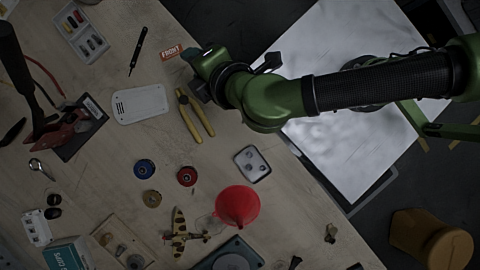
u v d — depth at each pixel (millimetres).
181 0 1317
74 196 552
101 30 496
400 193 1537
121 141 535
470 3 804
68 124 476
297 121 652
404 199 1545
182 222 547
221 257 549
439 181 1535
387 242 1593
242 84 273
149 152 541
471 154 1513
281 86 233
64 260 513
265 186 560
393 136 666
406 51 629
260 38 1364
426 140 1486
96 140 533
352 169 677
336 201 1524
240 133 540
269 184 560
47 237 547
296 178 559
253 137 542
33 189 547
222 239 578
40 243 546
